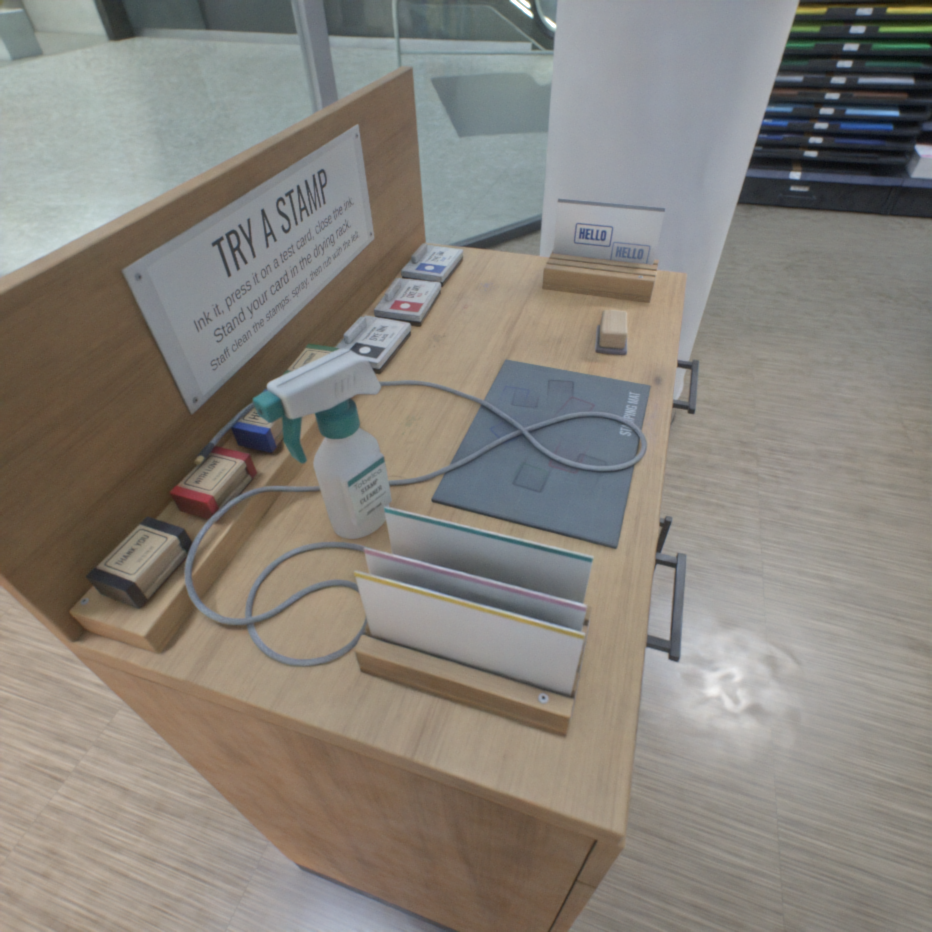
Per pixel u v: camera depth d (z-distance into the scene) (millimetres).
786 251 2832
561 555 376
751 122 1265
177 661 444
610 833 360
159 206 451
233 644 453
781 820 1103
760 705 1257
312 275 666
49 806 1149
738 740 1206
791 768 1167
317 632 458
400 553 437
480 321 794
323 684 428
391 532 421
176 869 1069
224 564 503
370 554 379
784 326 2347
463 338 764
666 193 1303
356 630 459
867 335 2284
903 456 1796
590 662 436
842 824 1098
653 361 716
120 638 449
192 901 1034
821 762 1174
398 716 410
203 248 498
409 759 390
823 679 1296
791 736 1210
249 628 457
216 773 652
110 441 450
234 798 733
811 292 2539
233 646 452
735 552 1548
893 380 2073
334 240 696
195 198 482
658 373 698
